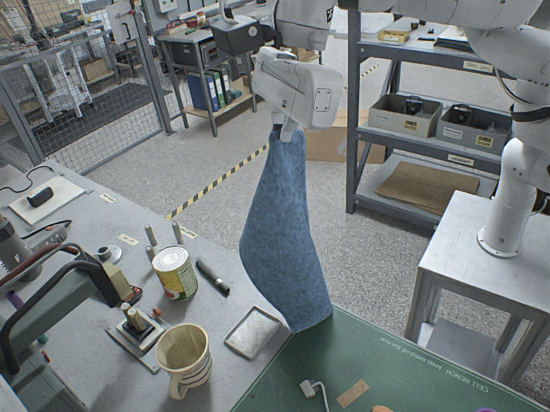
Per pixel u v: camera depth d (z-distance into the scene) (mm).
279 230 647
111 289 641
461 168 2672
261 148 3173
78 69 3997
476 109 1867
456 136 1783
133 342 749
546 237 1003
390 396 634
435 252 1008
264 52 582
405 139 1893
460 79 3949
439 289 1438
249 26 453
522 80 690
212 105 3341
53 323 570
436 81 3949
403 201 2194
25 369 516
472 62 1486
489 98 3535
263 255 687
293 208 632
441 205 2104
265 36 488
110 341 777
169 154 3247
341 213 2413
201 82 3113
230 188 2755
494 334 1646
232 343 746
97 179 3042
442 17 545
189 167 3044
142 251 987
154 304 846
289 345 732
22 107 4168
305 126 495
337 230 2292
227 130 3500
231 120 3661
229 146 3256
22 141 2523
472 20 544
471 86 3785
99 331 799
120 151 3210
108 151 3409
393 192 2237
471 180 2255
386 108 2098
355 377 668
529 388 1443
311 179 2745
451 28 1683
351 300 1884
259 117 3653
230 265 916
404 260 2054
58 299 571
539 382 1458
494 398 606
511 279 909
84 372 723
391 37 1706
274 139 584
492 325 1683
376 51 1715
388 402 626
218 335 767
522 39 607
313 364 696
